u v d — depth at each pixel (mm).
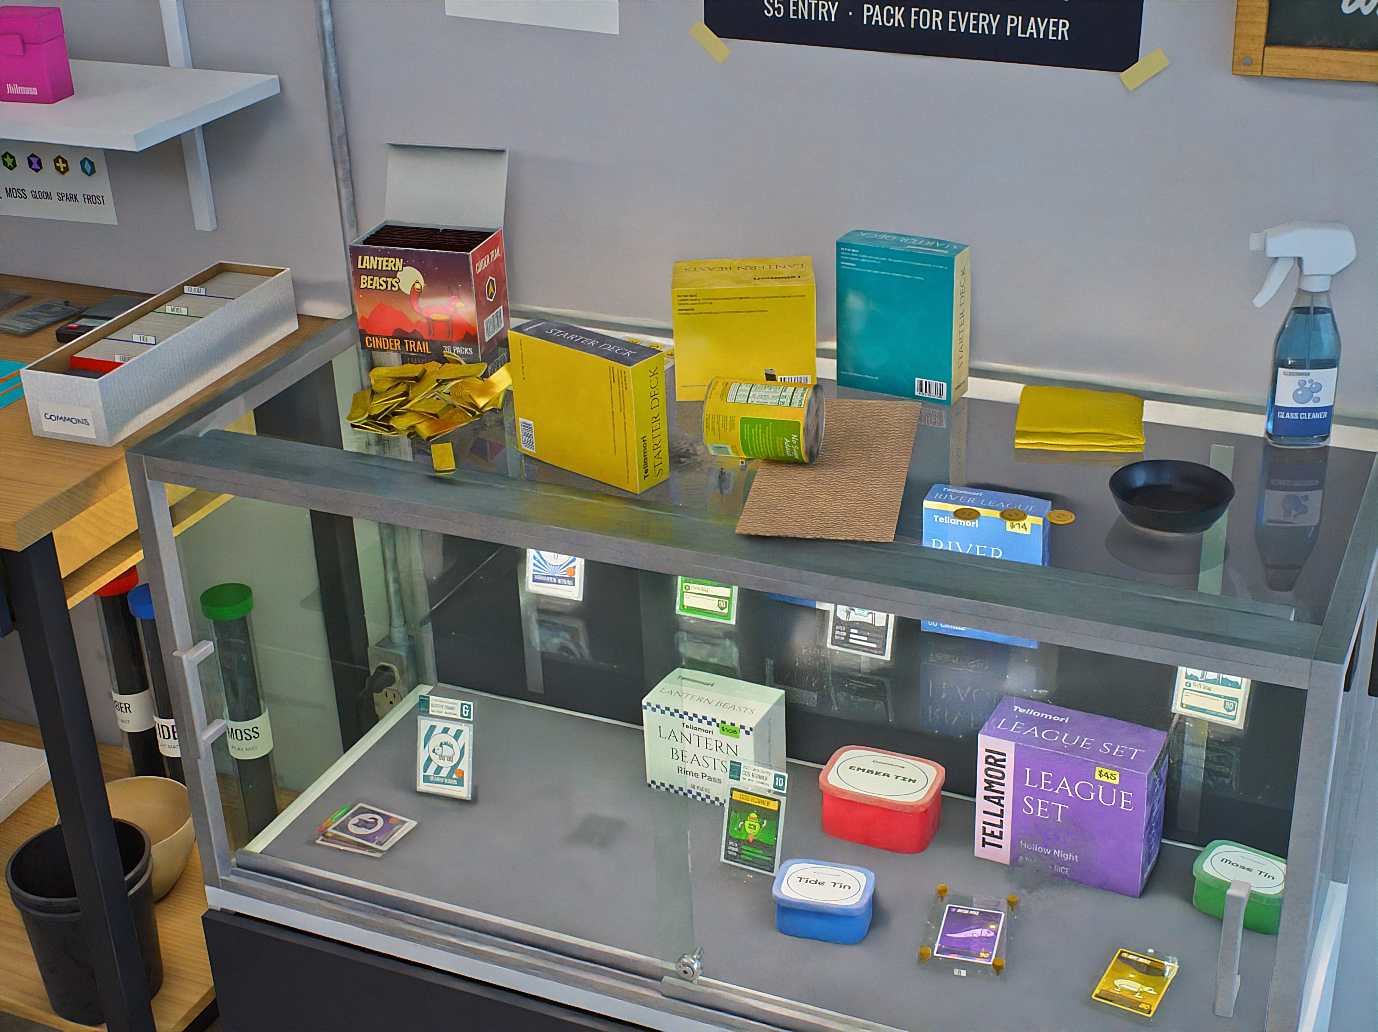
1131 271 1969
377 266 2125
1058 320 2024
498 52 2164
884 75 1989
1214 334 1961
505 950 2079
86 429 2088
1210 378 1982
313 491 1886
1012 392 2051
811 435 1842
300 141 2329
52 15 2161
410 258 2107
